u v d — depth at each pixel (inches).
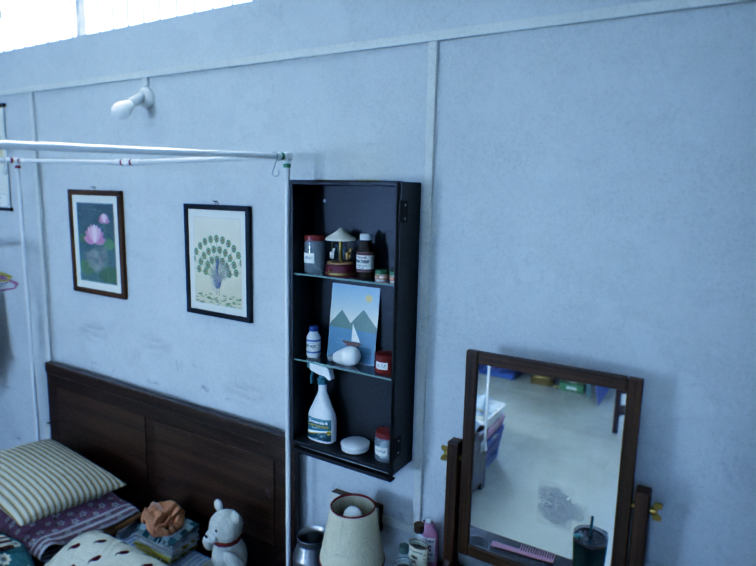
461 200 61.72
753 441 50.28
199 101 80.26
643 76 51.25
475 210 61.04
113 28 96.42
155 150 52.71
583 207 55.29
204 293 83.95
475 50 58.92
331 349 71.77
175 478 90.07
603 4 52.22
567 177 55.72
